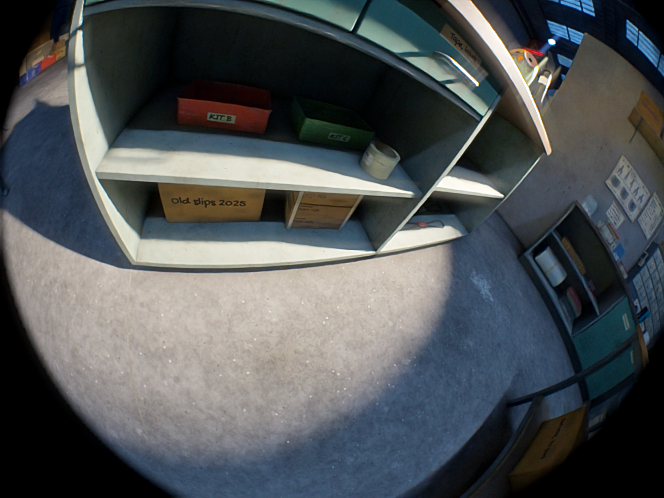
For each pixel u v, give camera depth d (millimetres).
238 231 659
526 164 994
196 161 362
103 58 144
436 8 243
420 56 309
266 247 666
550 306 1196
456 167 985
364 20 240
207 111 426
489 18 4429
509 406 448
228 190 570
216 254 562
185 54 505
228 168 391
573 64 1170
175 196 492
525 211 1968
